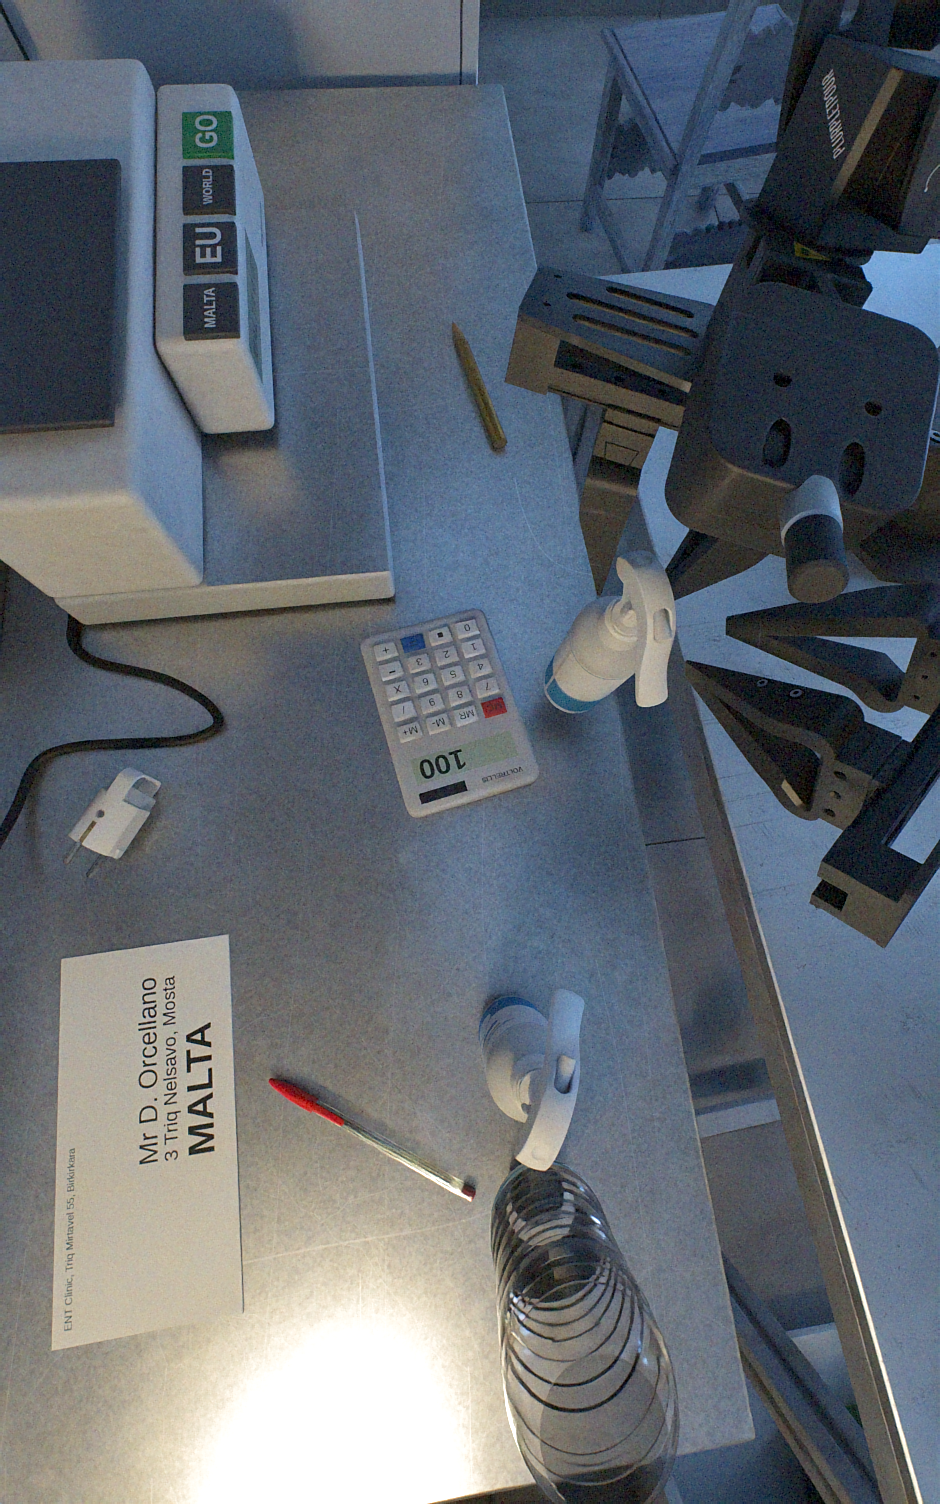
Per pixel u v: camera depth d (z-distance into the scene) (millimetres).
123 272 392
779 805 438
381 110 649
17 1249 384
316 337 514
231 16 631
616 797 474
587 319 203
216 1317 378
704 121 1247
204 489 474
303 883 447
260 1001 426
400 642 484
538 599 514
